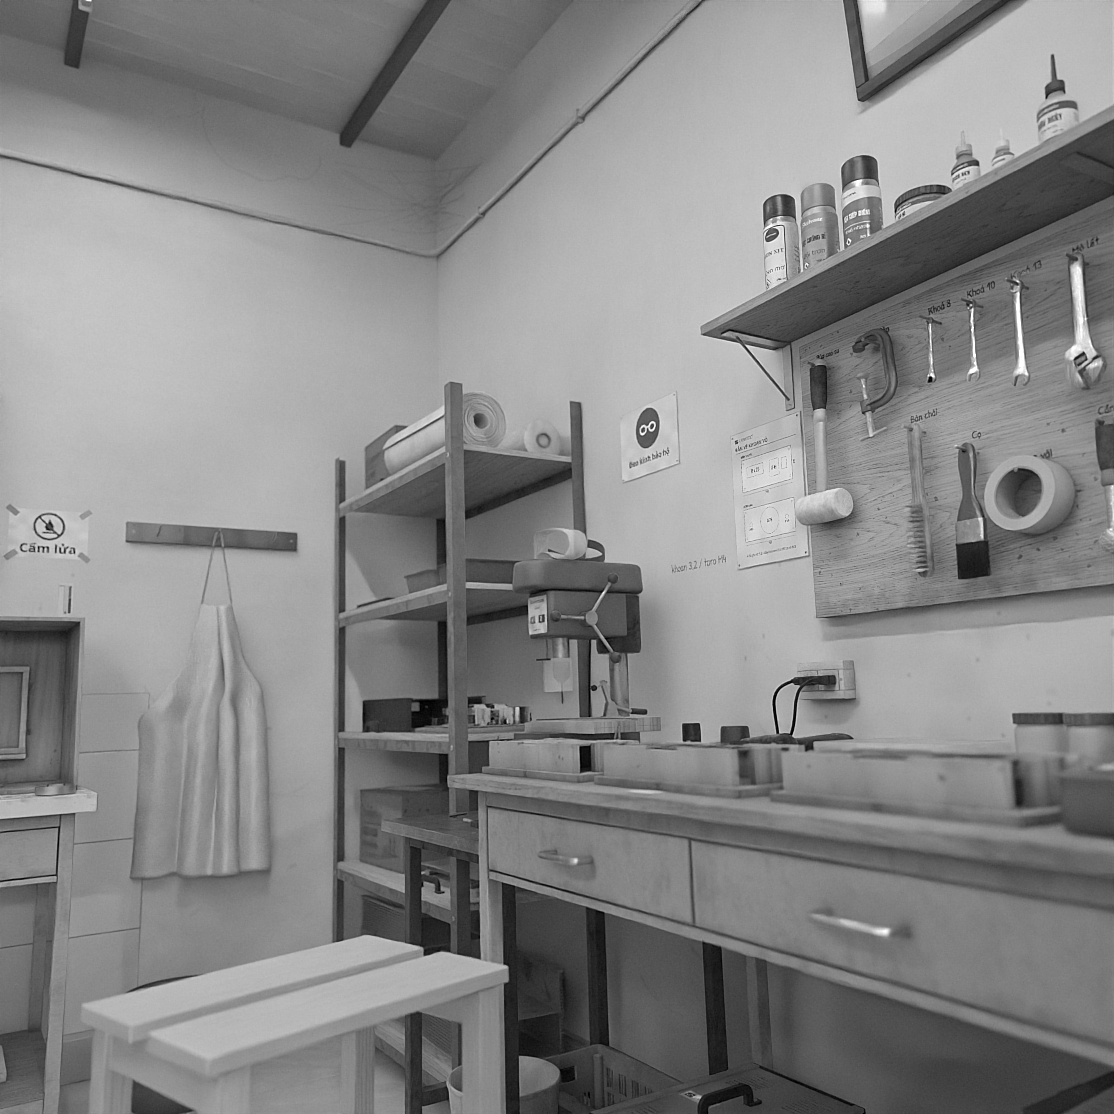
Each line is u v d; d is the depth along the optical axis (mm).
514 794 1537
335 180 3500
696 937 1219
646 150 2548
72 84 3086
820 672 1907
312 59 3132
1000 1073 1591
